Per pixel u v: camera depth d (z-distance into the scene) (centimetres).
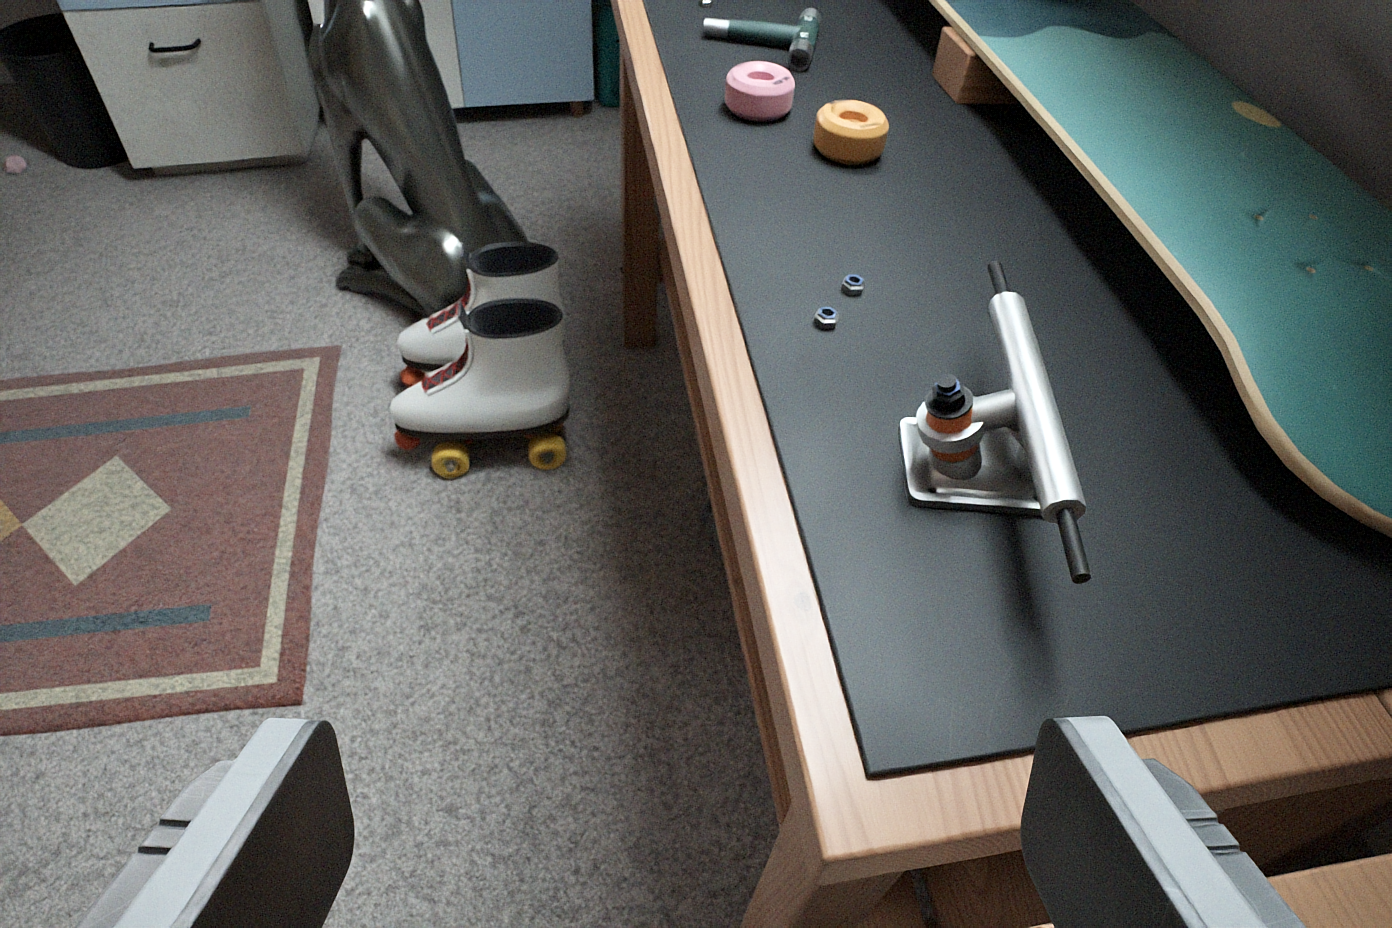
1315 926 26.8
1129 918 7.8
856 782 33.9
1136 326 52.8
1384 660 37.6
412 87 131.2
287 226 180.4
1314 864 101.1
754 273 54.3
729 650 119.1
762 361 49.0
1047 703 35.9
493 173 195.7
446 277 145.3
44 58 173.0
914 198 61.0
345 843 10.3
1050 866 9.6
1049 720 9.8
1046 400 39.1
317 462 137.0
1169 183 52.7
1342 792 61.0
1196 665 37.2
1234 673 37.0
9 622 115.3
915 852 32.8
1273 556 41.4
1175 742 35.2
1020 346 41.5
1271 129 59.2
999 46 66.3
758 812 104.5
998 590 39.6
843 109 63.4
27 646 113.1
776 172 62.4
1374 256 48.5
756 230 57.4
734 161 63.2
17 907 92.3
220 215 182.8
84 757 104.1
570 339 159.0
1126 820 8.0
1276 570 40.8
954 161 64.9
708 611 123.0
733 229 57.4
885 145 65.9
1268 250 48.2
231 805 8.3
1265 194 52.5
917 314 52.4
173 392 146.2
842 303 52.7
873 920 78.3
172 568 122.7
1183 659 37.4
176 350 154.1
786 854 53.7
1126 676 36.8
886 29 81.5
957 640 37.8
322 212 184.0
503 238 149.3
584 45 194.8
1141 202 51.7
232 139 184.2
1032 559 40.8
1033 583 39.9
